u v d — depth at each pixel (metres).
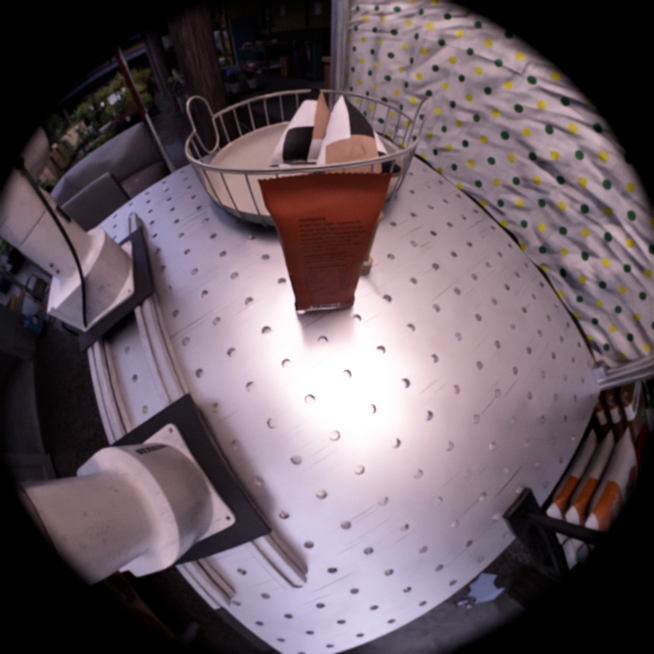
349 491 0.221
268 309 0.297
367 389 0.262
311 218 0.131
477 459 0.227
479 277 0.319
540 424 0.236
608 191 0.127
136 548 0.080
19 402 0.779
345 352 0.278
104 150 0.649
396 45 0.238
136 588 0.465
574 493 0.461
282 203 0.123
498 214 0.361
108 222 0.382
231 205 0.360
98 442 0.798
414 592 0.160
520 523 0.174
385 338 0.284
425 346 0.280
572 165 0.168
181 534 0.114
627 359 0.185
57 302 0.181
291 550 0.192
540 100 0.135
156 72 2.594
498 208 0.354
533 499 0.186
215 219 0.357
